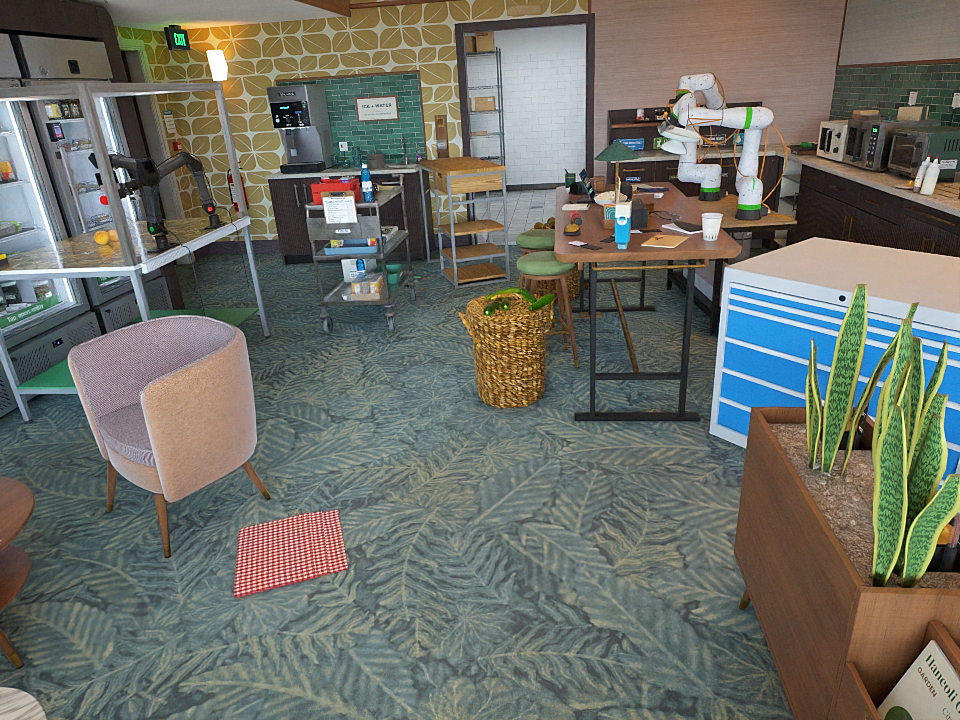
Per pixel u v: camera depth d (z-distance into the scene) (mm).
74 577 2384
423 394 3646
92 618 2186
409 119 6548
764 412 1829
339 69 6444
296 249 6596
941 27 4328
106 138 4615
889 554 1202
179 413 2281
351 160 6777
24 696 1262
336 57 6403
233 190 6888
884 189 3834
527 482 2781
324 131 6489
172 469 2321
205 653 2018
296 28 6338
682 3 5888
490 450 3043
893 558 1194
